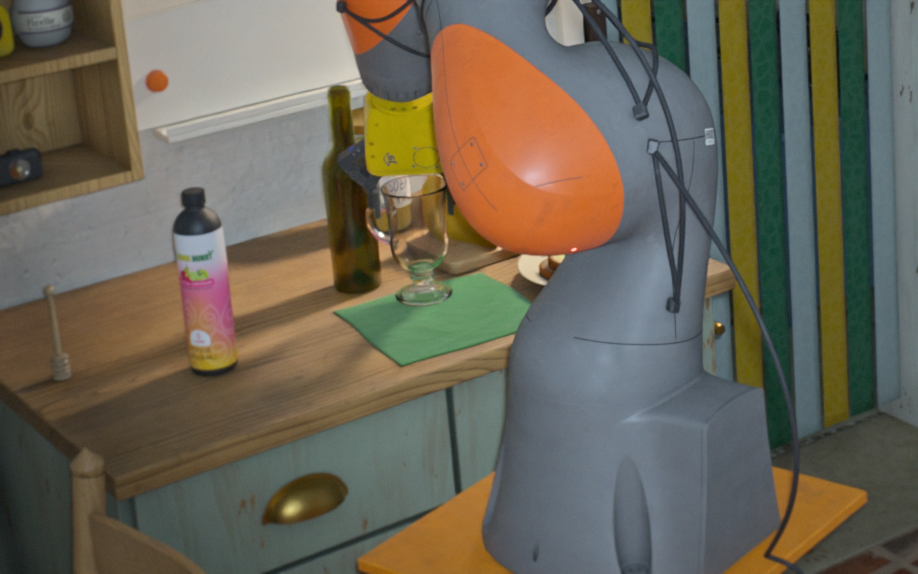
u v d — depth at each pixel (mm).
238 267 2681
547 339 1814
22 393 2346
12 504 2489
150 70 2642
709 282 2561
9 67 2387
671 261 1774
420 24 2290
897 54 3882
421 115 2402
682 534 1795
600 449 1797
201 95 2691
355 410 2291
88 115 2568
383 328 2460
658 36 3552
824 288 3897
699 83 3625
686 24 5274
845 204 3891
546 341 1814
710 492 1782
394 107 2391
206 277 2326
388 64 2326
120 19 2444
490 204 1722
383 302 2536
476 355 2375
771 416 3883
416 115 2401
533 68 1746
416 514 2388
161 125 2666
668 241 1766
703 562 1786
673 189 1776
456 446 2407
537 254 1763
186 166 2715
